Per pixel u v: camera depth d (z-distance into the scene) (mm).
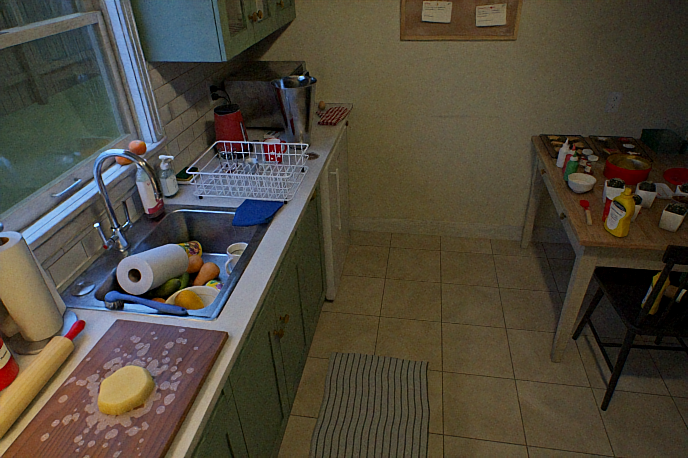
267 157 2073
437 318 2506
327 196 2236
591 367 2195
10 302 1109
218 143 2135
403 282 2773
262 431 1571
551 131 2691
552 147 2545
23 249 1087
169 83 1923
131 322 1222
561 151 2292
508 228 3070
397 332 2428
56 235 1365
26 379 1030
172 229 1764
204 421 1004
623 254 1846
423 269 2872
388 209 3158
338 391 2120
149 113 1782
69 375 1079
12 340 1191
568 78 2523
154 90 1819
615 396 2056
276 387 1707
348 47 2628
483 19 2418
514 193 2939
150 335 1179
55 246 1364
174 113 1976
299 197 1815
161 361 1105
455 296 2651
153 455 904
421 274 2831
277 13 2240
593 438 1892
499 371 2193
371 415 2009
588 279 1931
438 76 2631
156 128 1791
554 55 2473
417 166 2951
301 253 1924
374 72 2679
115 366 1097
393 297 2662
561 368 2196
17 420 1004
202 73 2201
